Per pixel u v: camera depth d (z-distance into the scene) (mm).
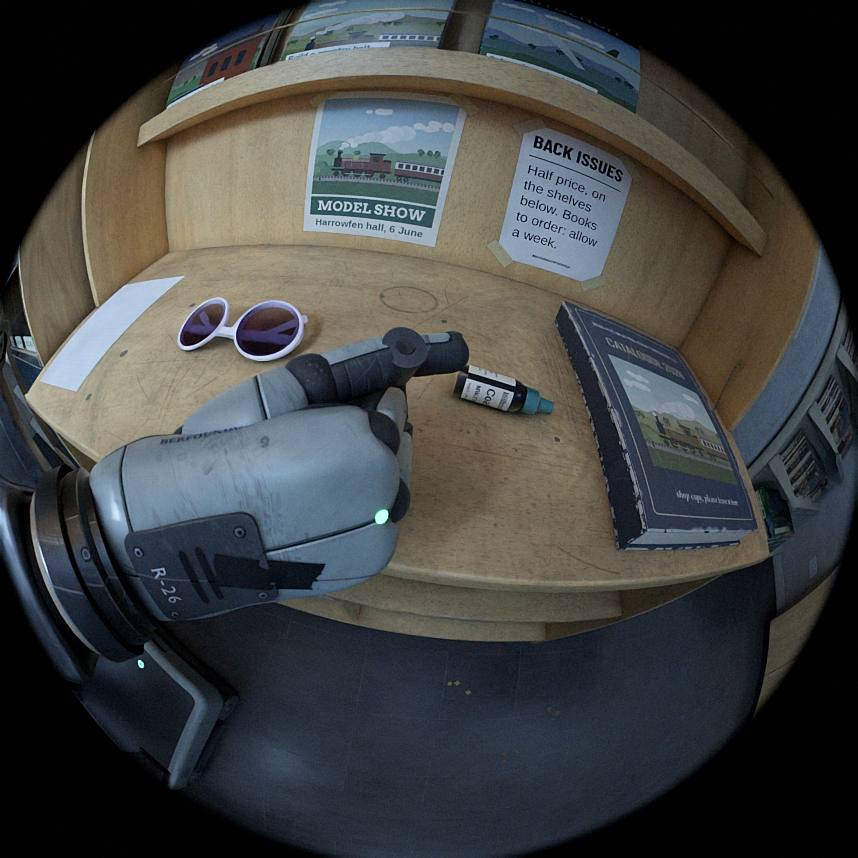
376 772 437
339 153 313
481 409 244
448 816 305
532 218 364
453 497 191
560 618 454
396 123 275
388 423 93
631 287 404
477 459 212
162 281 330
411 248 429
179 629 588
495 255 419
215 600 66
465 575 160
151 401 193
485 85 172
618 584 165
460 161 316
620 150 236
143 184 240
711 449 223
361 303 321
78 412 163
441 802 359
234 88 142
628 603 454
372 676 662
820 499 556
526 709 617
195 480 63
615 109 147
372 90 229
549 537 181
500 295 394
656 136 152
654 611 838
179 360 228
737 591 852
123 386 196
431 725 575
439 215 384
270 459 72
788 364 564
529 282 443
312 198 370
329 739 497
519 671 708
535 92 166
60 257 140
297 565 79
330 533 82
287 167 326
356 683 639
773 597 749
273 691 564
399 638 751
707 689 502
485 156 304
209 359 234
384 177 344
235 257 389
